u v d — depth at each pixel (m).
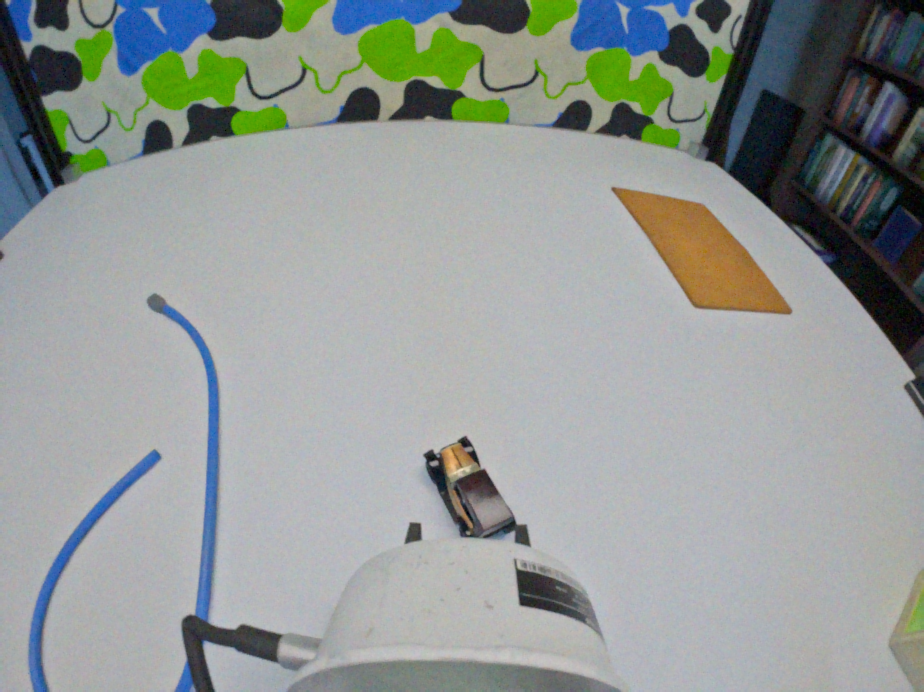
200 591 0.127
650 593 0.152
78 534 0.126
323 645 0.070
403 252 0.304
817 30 0.880
